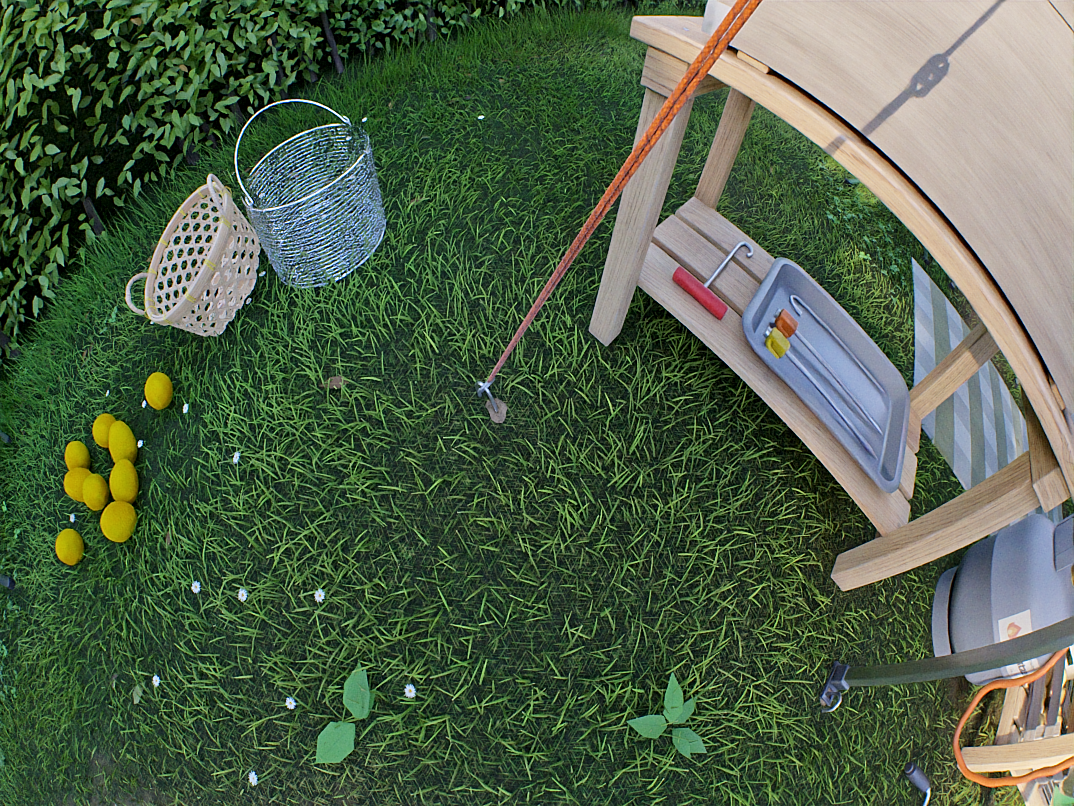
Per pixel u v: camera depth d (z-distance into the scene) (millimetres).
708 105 1127
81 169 503
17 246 412
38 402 453
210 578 409
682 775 344
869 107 170
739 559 469
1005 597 233
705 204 624
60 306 558
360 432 525
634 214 421
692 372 600
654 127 168
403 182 788
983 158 109
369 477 497
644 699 391
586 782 345
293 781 310
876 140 181
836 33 155
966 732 270
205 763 289
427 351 589
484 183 790
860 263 816
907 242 958
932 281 868
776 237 783
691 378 594
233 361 565
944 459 551
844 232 876
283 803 292
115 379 532
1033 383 119
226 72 835
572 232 729
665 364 603
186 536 428
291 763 321
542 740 368
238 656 360
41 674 229
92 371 531
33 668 224
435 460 514
